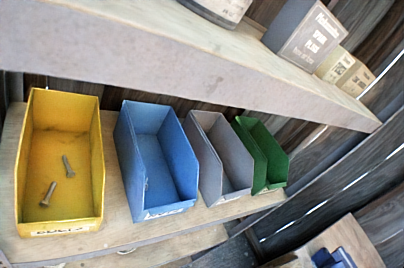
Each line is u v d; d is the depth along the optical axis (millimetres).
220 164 543
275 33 299
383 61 1088
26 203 361
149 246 829
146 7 143
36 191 386
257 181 692
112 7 111
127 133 493
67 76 114
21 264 297
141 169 415
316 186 1392
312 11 257
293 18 275
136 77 134
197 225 528
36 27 88
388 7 935
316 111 286
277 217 1616
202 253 1217
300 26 270
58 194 406
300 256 756
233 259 1544
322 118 315
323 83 375
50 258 326
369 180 1135
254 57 203
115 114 657
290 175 1553
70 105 468
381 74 1103
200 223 535
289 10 281
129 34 111
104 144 557
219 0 206
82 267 658
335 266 618
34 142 452
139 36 114
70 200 411
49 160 444
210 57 145
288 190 814
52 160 448
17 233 321
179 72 144
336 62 374
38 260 314
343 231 957
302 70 338
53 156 455
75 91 656
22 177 340
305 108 264
